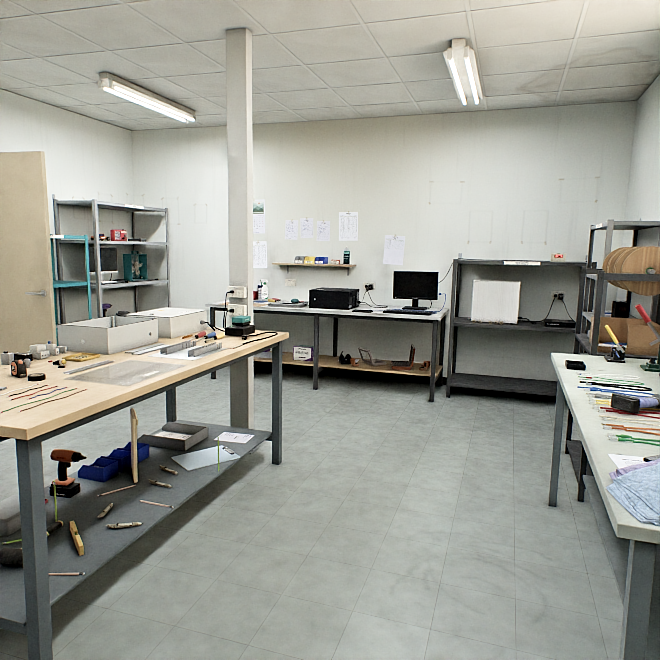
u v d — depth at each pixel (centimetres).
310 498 309.7
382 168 563.4
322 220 591.2
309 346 599.7
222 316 645.9
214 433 354.5
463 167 538.8
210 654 191.9
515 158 523.2
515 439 412.4
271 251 614.8
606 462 146.4
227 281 637.3
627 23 323.4
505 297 506.2
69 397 194.7
